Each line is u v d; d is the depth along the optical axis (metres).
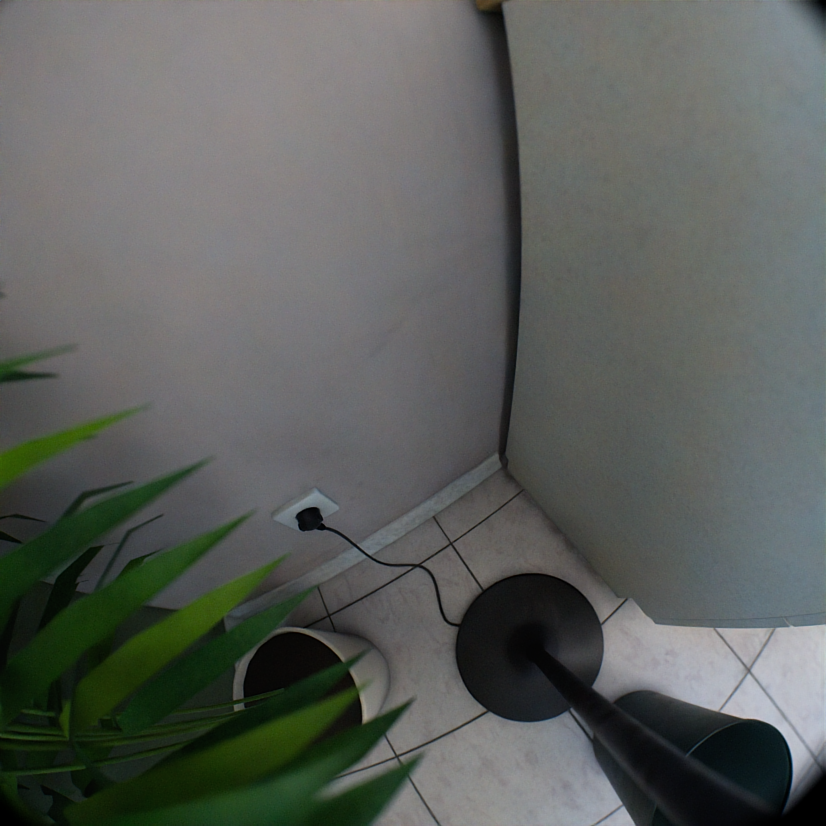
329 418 0.308
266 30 0.088
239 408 0.242
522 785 0.230
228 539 0.352
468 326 0.328
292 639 0.351
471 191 0.221
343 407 0.309
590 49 0.087
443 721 0.347
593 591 0.427
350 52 0.116
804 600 0.076
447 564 0.549
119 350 0.157
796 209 0.051
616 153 0.122
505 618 0.426
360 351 0.274
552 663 0.246
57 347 0.127
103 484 0.202
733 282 0.100
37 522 0.170
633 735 0.072
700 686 0.228
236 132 0.122
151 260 0.140
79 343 0.136
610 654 0.341
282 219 0.170
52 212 0.087
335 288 0.222
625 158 0.119
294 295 0.208
